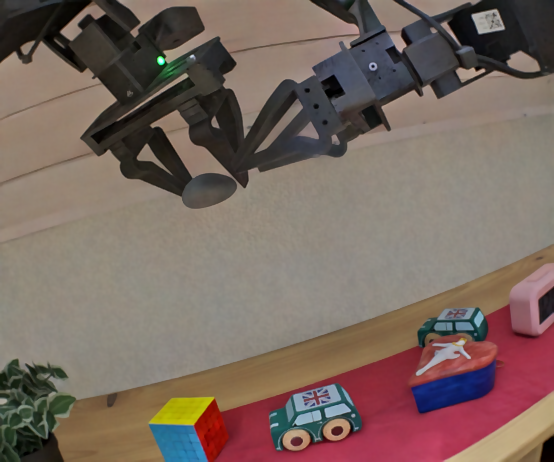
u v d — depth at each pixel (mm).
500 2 213
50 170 564
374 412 457
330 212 740
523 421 335
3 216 600
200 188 315
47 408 327
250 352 731
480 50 253
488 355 405
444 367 414
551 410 327
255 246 719
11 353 647
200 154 648
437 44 245
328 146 271
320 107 259
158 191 673
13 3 175
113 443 502
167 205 687
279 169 718
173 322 702
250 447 445
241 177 337
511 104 780
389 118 713
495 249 818
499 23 225
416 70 254
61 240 656
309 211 733
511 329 540
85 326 673
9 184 551
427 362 437
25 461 338
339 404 414
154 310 694
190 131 293
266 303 730
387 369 553
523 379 407
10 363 452
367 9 285
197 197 318
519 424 333
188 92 275
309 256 739
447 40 239
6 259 637
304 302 743
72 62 280
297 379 598
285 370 639
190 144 623
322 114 260
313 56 549
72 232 659
